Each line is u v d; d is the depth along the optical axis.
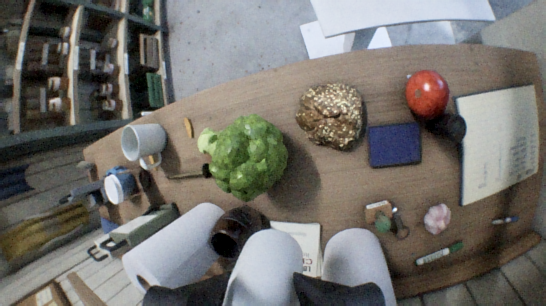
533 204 0.176
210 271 0.503
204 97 0.396
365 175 0.329
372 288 0.067
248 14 1.175
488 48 0.188
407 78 0.272
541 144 0.152
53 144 0.724
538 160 0.162
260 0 1.128
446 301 0.221
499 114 0.200
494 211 0.238
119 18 0.909
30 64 0.445
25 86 0.504
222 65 1.309
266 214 0.404
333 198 0.355
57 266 0.475
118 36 0.965
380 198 0.327
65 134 0.624
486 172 0.231
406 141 0.284
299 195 0.374
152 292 0.059
